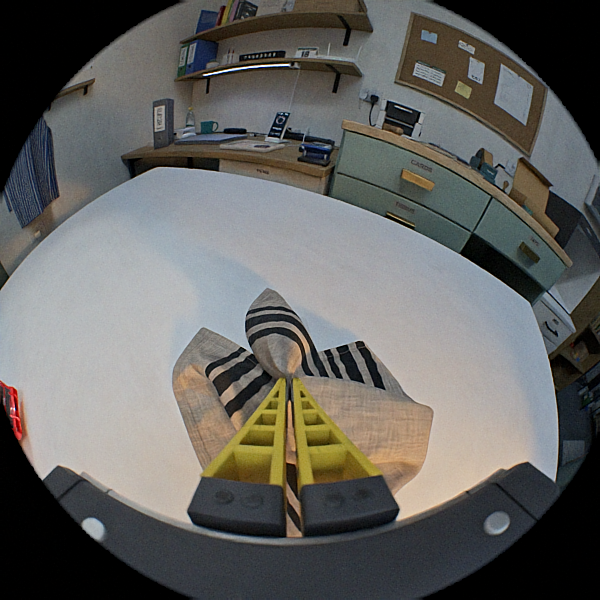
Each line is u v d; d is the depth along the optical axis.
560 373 0.774
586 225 0.228
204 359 0.159
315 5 0.236
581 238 0.373
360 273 0.294
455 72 0.385
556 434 0.122
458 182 0.411
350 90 0.697
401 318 0.251
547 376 0.211
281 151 0.643
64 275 0.194
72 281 0.192
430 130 0.695
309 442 0.064
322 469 0.050
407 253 0.357
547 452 0.105
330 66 0.530
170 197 0.381
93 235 0.268
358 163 0.499
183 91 0.790
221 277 0.248
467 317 0.275
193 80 0.738
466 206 0.441
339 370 0.192
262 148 0.582
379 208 0.566
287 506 0.104
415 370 0.204
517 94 0.258
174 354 0.174
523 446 0.129
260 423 0.073
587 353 0.559
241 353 0.185
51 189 0.351
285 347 0.137
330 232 0.353
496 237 0.443
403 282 0.298
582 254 0.375
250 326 0.189
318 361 0.171
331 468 0.051
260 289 0.245
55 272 0.191
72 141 0.346
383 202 0.549
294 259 0.290
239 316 0.217
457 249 0.535
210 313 0.212
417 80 0.520
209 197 0.390
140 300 0.204
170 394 0.149
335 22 0.348
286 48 0.567
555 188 0.448
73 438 0.079
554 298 0.491
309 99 0.797
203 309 0.214
